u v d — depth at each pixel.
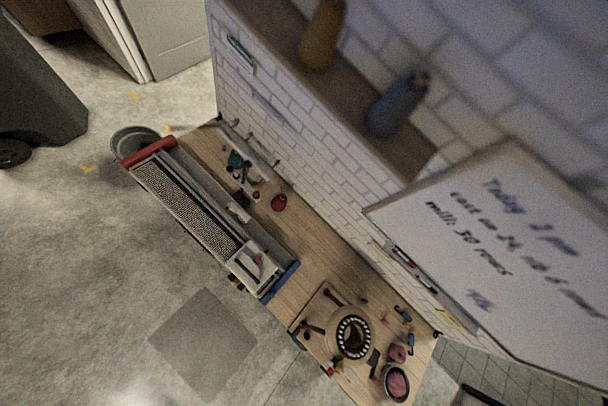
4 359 1.435
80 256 1.637
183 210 1.146
